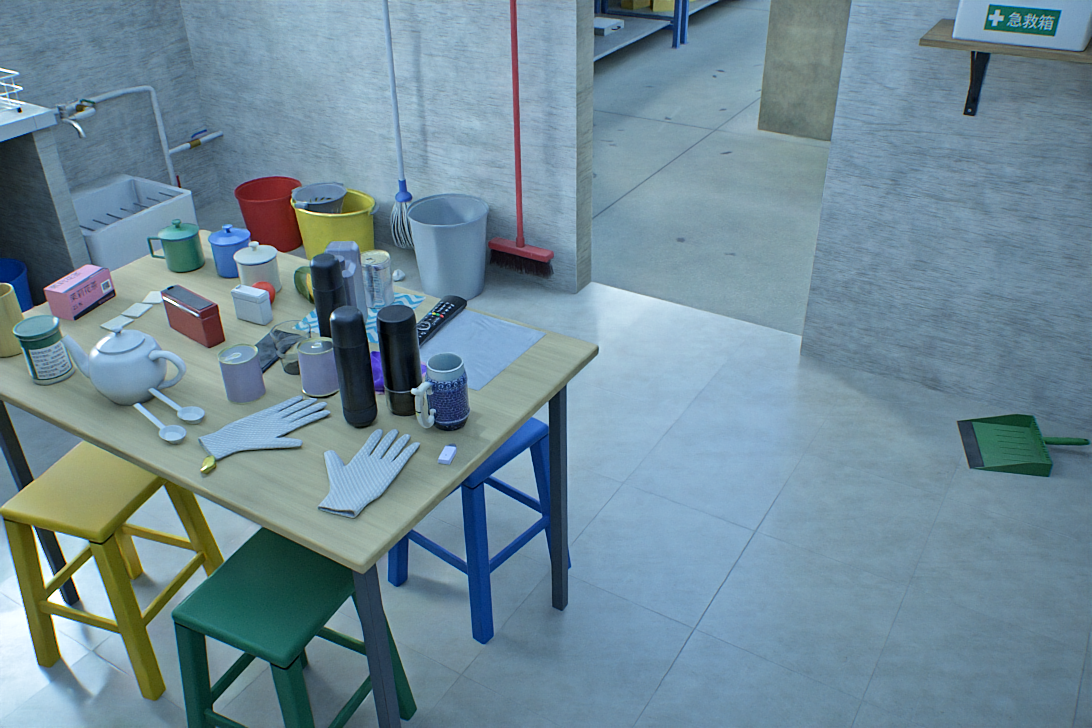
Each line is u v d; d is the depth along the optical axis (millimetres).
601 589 2397
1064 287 2742
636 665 2192
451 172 3781
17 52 3621
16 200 3457
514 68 3293
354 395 1689
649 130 5371
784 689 2126
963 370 3023
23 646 2285
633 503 2672
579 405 3086
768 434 2929
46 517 1982
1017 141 2628
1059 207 2650
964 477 2732
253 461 1667
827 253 3085
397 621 2323
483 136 3612
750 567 2449
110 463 2132
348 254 1940
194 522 2213
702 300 3667
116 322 2091
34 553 2089
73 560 2252
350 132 3975
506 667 2197
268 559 1859
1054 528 2544
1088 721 2037
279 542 1900
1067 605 2314
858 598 2350
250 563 1851
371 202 3917
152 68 4131
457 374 1668
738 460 2824
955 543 2505
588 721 2067
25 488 2065
